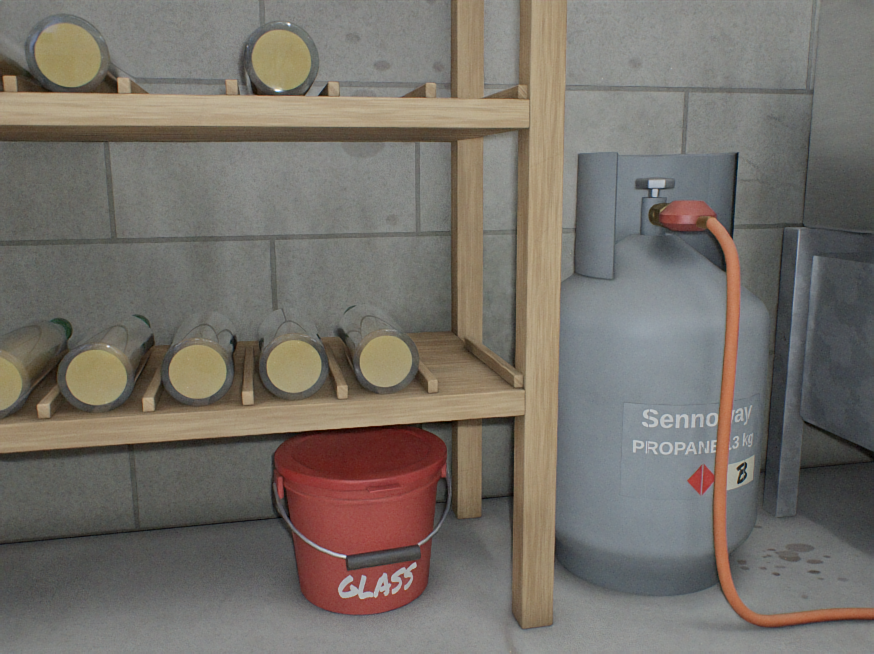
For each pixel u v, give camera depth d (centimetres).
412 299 126.3
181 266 117.9
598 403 98.6
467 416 89.5
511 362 131.8
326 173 119.9
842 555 114.2
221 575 109.7
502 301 129.6
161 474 122.9
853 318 110.9
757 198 136.0
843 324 112.9
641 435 96.8
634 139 129.3
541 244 87.6
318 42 116.2
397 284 125.3
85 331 116.7
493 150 124.7
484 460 134.0
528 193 86.4
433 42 119.7
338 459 100.6
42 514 120.2
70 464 119.7
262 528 124.2
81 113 75.4
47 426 80.0
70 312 115.8
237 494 126.0
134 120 76.5
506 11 121.2
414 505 98.4
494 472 134.8
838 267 113.4
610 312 97.0
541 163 85.9
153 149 114.1
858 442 112.8
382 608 99.7
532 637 94.5
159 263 117.1
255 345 115.1
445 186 124.1
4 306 113.7
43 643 94.0
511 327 130.7
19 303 114.1
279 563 112.9
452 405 88.8
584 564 107.4
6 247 112.4
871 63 104.5
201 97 77.4
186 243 117.4
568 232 129.8
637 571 103.0
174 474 123.3
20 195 111.5
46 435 80.1
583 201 103.8
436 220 124.8
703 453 96.9
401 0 117.6
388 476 94.4
